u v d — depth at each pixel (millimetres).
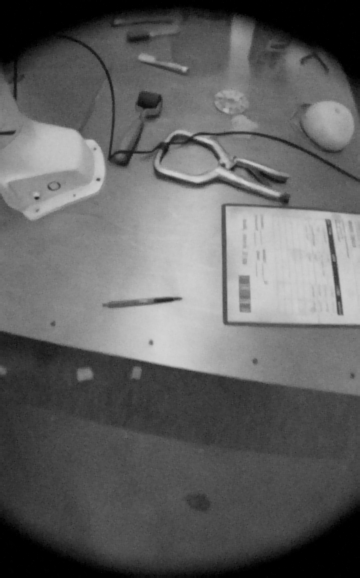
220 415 1299
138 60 576
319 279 428
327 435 1257
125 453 1257
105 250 451
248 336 411
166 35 606
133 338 414
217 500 1192
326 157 494
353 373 392
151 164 493
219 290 430
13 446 1265
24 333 418
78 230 462
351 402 1293
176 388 1335
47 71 578
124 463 1245
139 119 490
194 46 589
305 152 497
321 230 449
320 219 455
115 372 1359
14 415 1305
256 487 1202
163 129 515
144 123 520
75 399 1329
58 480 1223
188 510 1182
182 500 1196
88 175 457
